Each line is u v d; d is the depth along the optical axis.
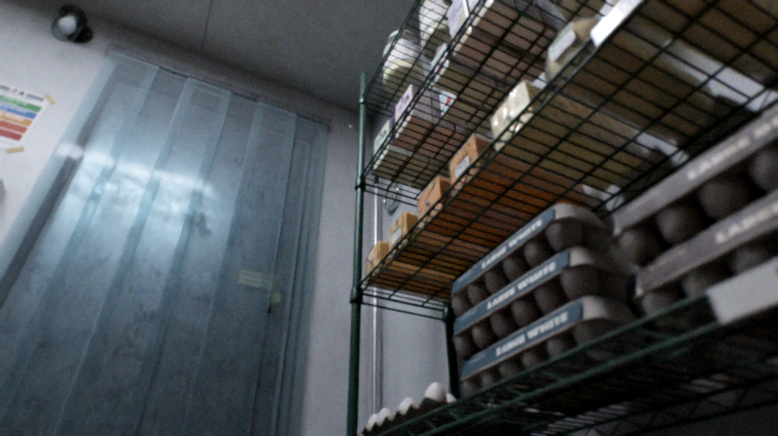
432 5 1.551
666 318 0.470
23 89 1.783
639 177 0.864
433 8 1.538
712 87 0.801
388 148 1.358
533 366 0.610
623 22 0.582
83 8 2.099
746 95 0.713
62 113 1.802
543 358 0.608
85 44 2.022
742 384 0.628
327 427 1.617
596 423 0.813
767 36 0.638
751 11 0.616
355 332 1.157
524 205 0.940
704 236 0.453
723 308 0.385
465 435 0.892
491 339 0.716
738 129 0.742
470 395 0.669
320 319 1.824
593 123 0.758
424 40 1.490
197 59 2.270
